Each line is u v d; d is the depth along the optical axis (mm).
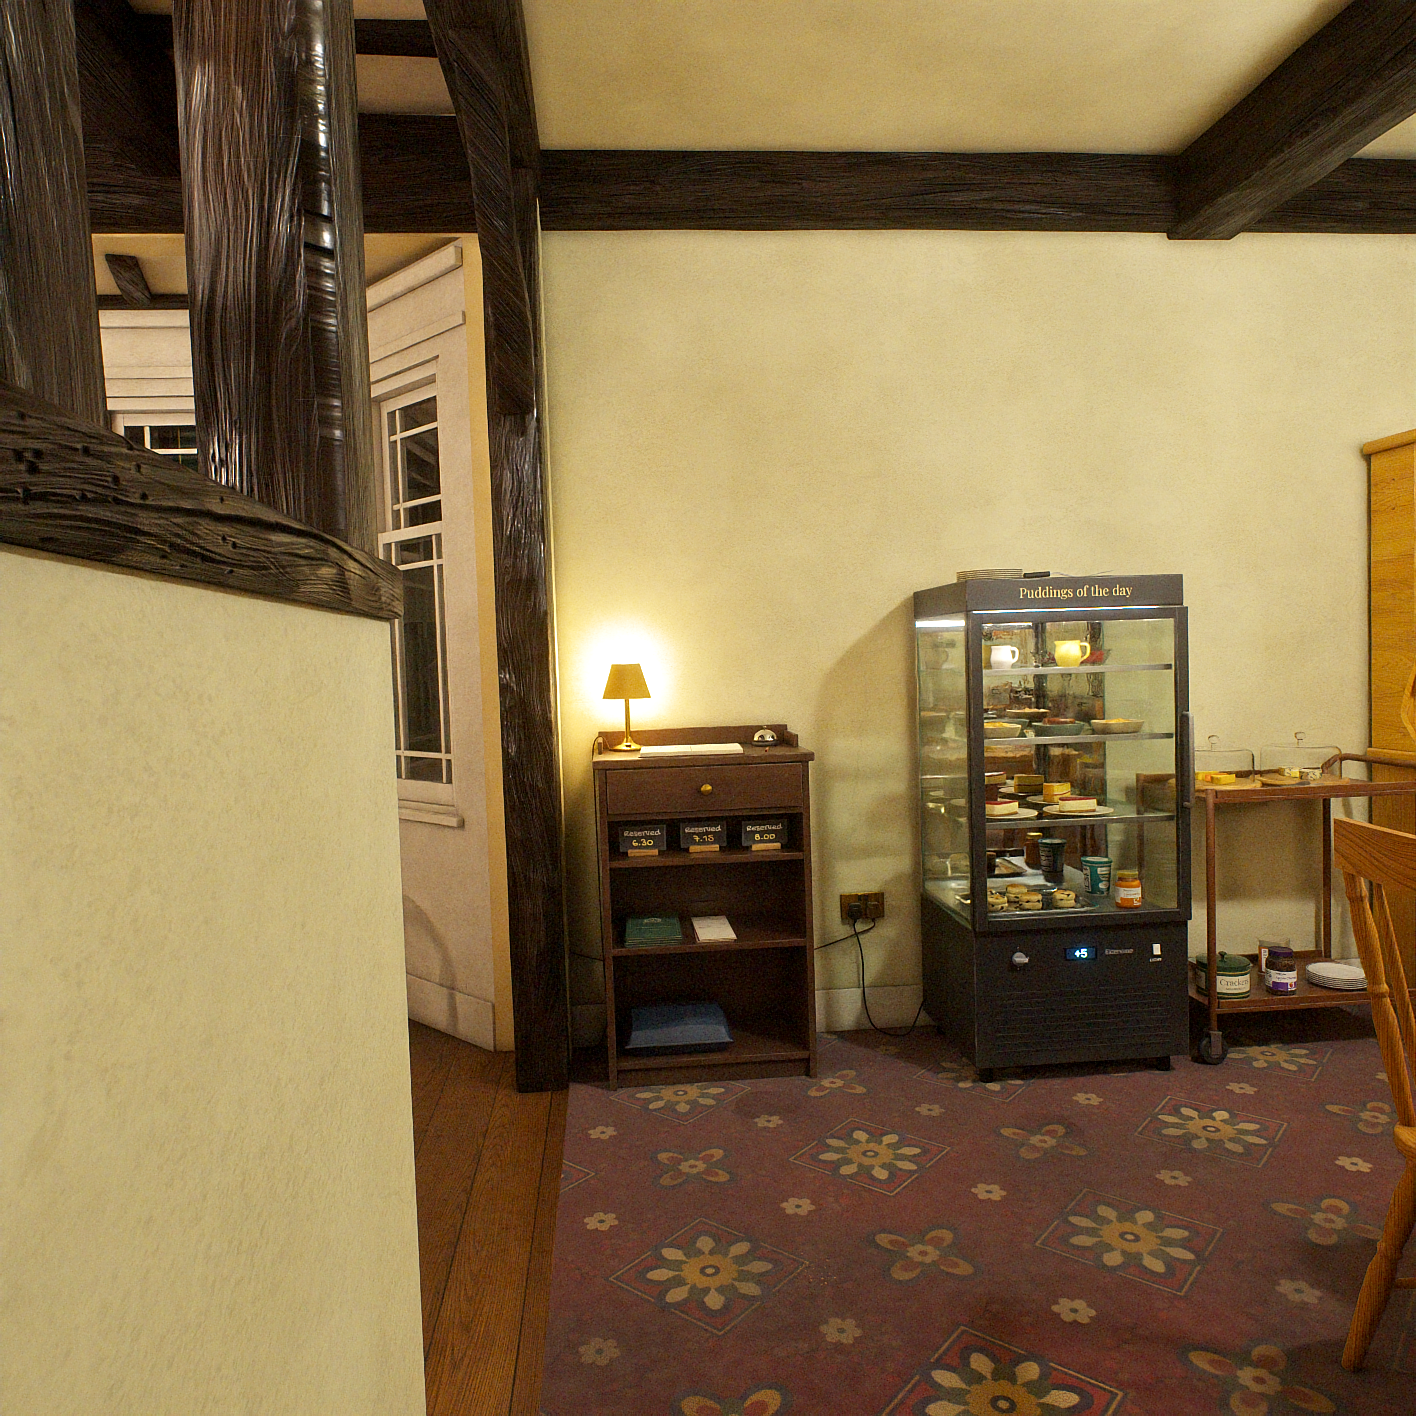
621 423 3391
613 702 3426
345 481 815
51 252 439
